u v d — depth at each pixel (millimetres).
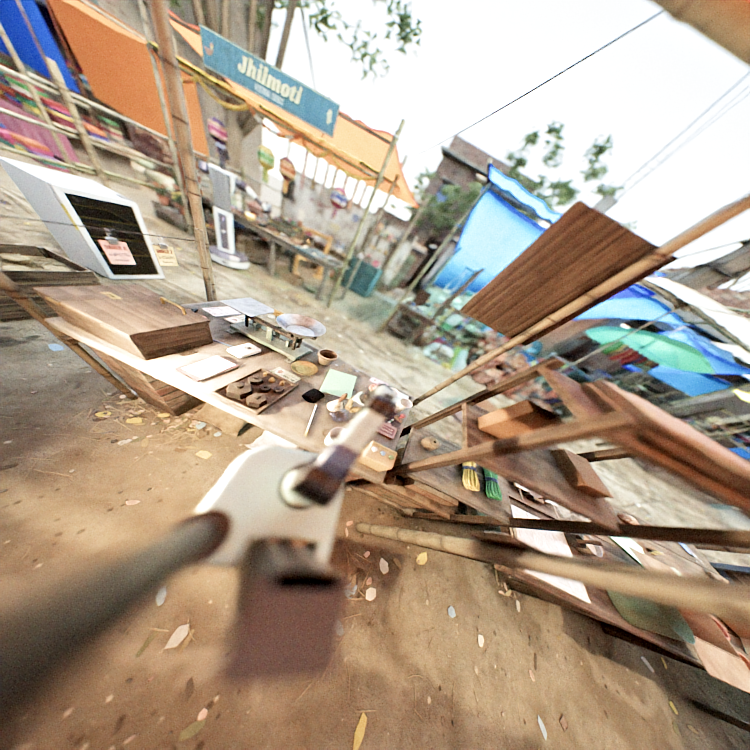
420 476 798
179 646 718
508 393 3805
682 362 3036
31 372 1133
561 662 1137
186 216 3267
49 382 1133
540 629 1215
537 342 5977
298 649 158
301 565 214
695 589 295
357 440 363
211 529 270
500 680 984
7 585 675
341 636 172
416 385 2806
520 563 480
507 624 1166
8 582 679
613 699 1108
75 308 590
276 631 161
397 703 815
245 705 688
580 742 940
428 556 1262
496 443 484
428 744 775
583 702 1049
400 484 1079
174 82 594
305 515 378
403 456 843
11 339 1213
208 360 801
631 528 554
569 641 1231
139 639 698
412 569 1176
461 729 831
